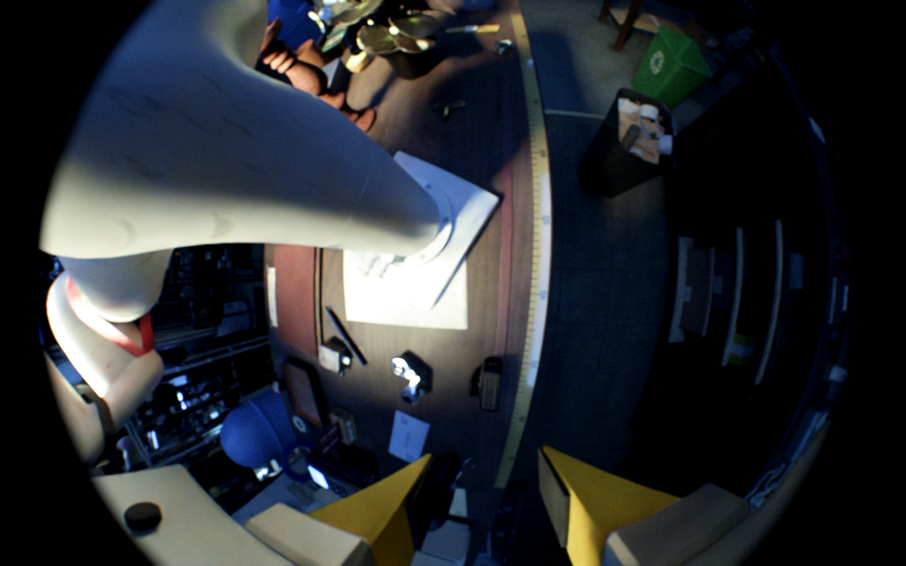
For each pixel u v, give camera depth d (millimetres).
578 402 1047
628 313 948
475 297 266
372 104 293
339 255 322
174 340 974
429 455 65
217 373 817
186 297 1369
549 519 1100
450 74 251
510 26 211
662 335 878
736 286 388
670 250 842
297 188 68
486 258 259
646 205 872
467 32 234
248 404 844
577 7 728
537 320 246
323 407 370
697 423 425
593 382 1020
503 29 216
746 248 340
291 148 55
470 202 242
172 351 531
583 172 972
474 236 245
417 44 183
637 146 511
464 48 240
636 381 933
